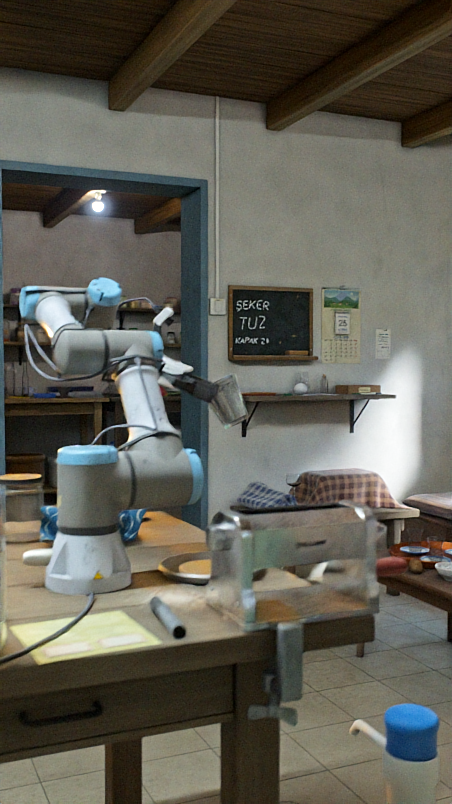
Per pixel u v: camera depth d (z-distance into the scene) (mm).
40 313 1487
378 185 4462
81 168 3808
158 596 1119
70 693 1022
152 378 1366
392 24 3172
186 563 1339
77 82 3796
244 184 4149
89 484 1203
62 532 1221
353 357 4442
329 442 4407
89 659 940
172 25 3042
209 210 4080
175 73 3750
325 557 1074
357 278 4434
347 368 4432
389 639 3409
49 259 7200
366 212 4439
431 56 3545
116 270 7442
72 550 1202
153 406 1332
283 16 3135
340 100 4130
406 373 4585
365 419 4491
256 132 4163
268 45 3422
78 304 1536
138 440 1290
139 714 1059
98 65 3650
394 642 3372
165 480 1255
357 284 4436
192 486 1276
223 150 4096
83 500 1203
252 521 1046
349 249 4407
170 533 1623
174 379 1552
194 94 4024
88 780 2251
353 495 4064
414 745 1257
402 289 4552
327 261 4357
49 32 3287
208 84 3896
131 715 1055
